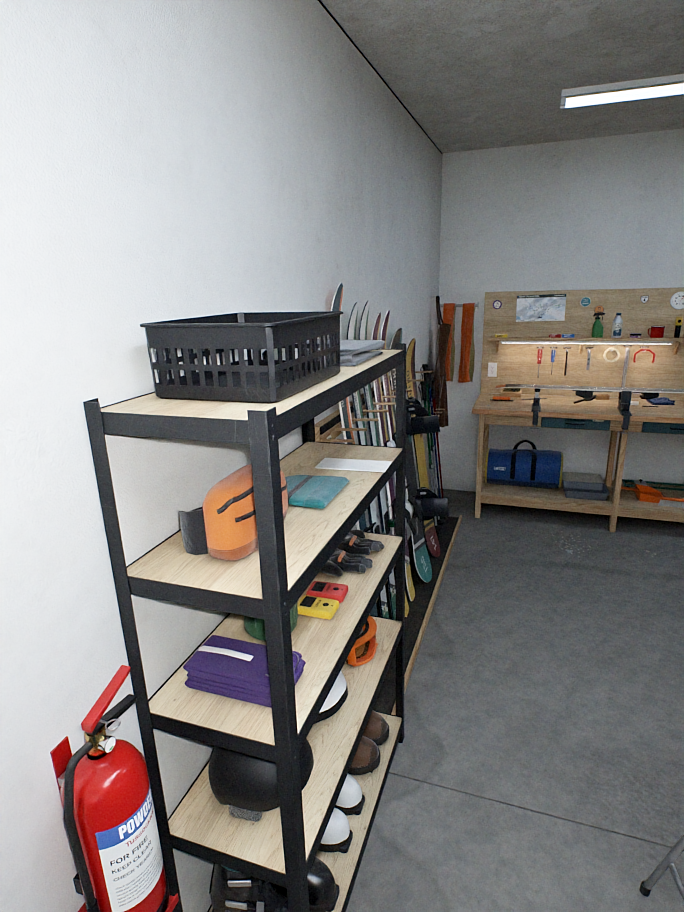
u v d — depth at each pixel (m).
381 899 1.686
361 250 2.511
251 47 1.488
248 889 1.439
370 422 2.600
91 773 0.958
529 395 4.473
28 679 0.948
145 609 1.233
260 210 1.599
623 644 2.819
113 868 0.978
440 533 4.064
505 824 1.907
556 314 4.257
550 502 4.142
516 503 4.230
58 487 0.979
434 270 4.249
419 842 1.854
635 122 3.516
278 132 1.669
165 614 1.304
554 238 4.131
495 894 1.691
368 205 2.562
